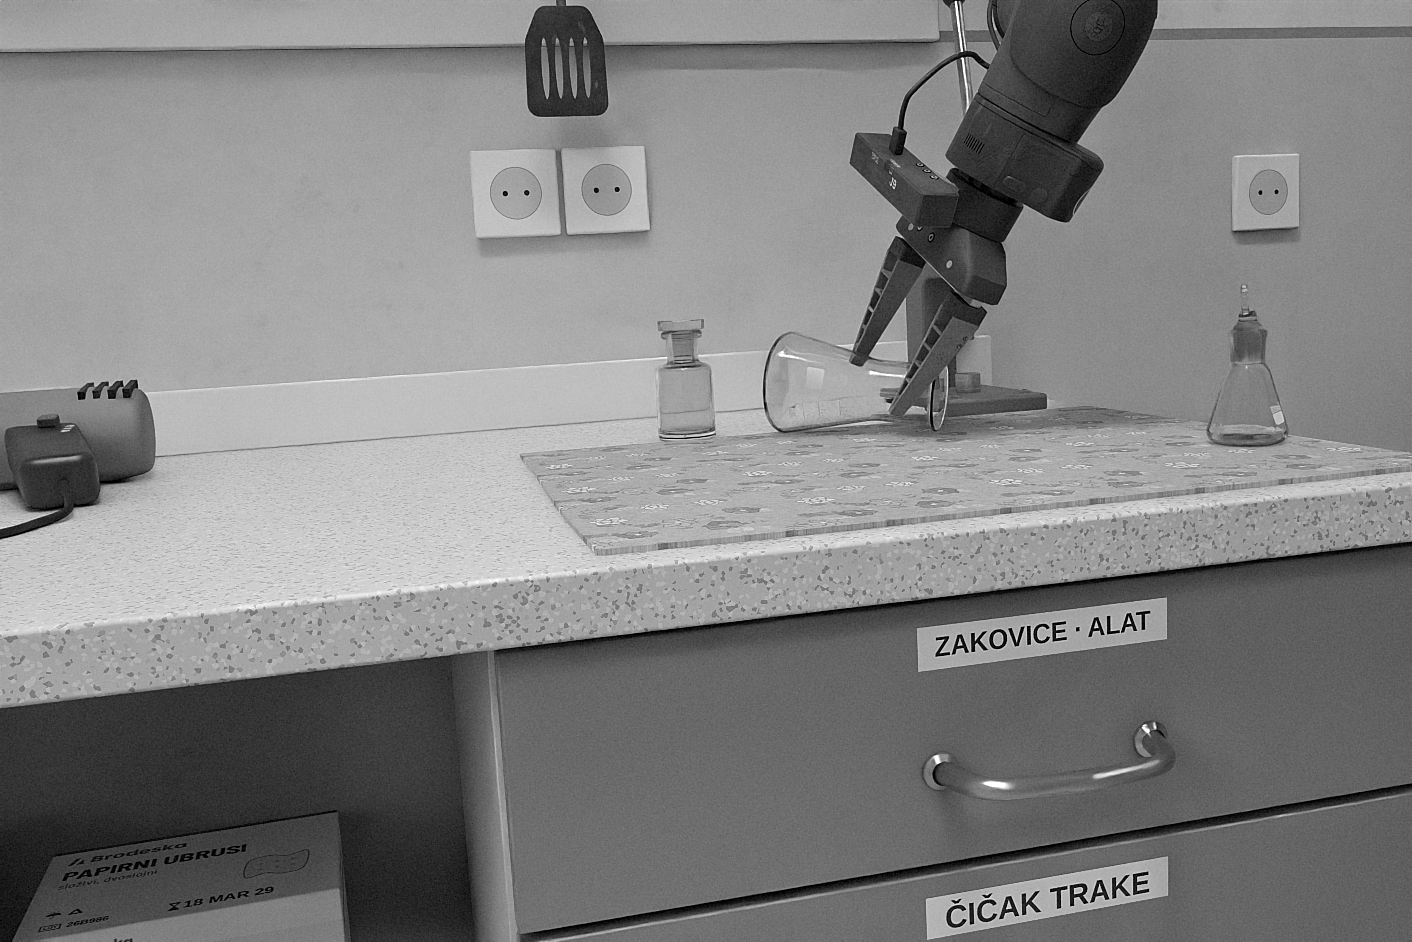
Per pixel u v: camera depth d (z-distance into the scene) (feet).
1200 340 4.859
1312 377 4.997
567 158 4.180
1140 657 2.377
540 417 4.240
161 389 4.004
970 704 2.305
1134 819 2.418
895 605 2.253
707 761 2.198
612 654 2.134
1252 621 2.426
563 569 2.048
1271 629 2.439
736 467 2.970
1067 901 2.403
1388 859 2.572
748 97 4.333
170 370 4.003
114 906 3.363
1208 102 4.745
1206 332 4.861
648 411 4.324
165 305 3.977
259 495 3.038
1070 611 2.329
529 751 2.121
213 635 1.915
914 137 4.490
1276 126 4.825
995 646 2.301
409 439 4.073
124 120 3.886
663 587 2.073
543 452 3.463
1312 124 4.860
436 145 4.111
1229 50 4.739
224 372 4.042
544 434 4.003
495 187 4.136
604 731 2.147
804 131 4.393
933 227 3.265
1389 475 2.478
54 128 3.843
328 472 3.384
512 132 4.162
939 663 2.278
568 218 4.206
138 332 3.968
